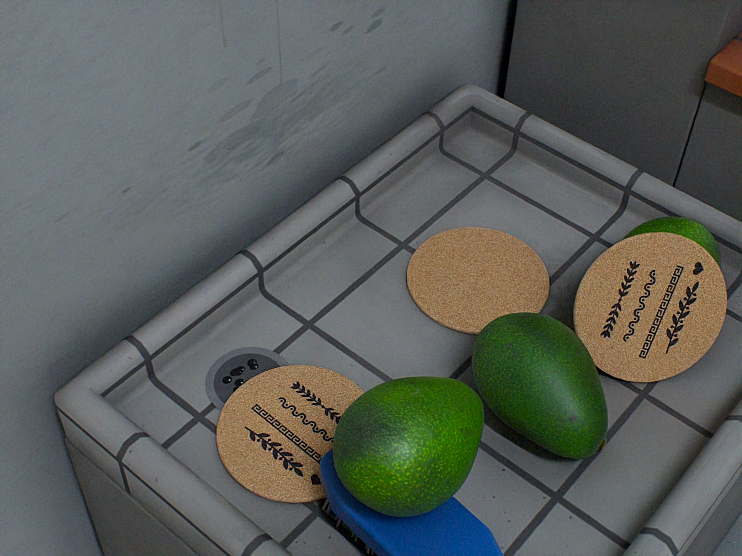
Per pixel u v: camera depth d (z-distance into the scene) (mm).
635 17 781
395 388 535
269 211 747
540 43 857
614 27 799
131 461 599
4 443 645
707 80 761
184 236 682
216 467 628
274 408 653
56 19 510
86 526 769
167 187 643
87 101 554
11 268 573
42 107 532
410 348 693
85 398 623
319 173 773
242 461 626
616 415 661
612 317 661
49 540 740
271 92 677
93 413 616
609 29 803
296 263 738
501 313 710
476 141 836
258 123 683
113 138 584
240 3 610
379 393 534
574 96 865
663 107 811
